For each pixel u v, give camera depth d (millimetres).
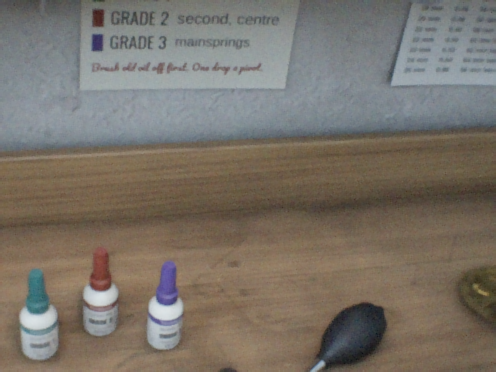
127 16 763
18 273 801
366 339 735
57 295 783
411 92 904
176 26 782
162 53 795
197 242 867
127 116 832
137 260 834
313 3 804
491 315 812
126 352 737
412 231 922
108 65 788
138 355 736
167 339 733
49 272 807
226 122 868
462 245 912
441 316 819
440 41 868
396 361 764
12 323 749
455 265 884
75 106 810
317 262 863
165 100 832
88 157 820
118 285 803
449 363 770
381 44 855
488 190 995
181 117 850
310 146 883
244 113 866
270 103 867
